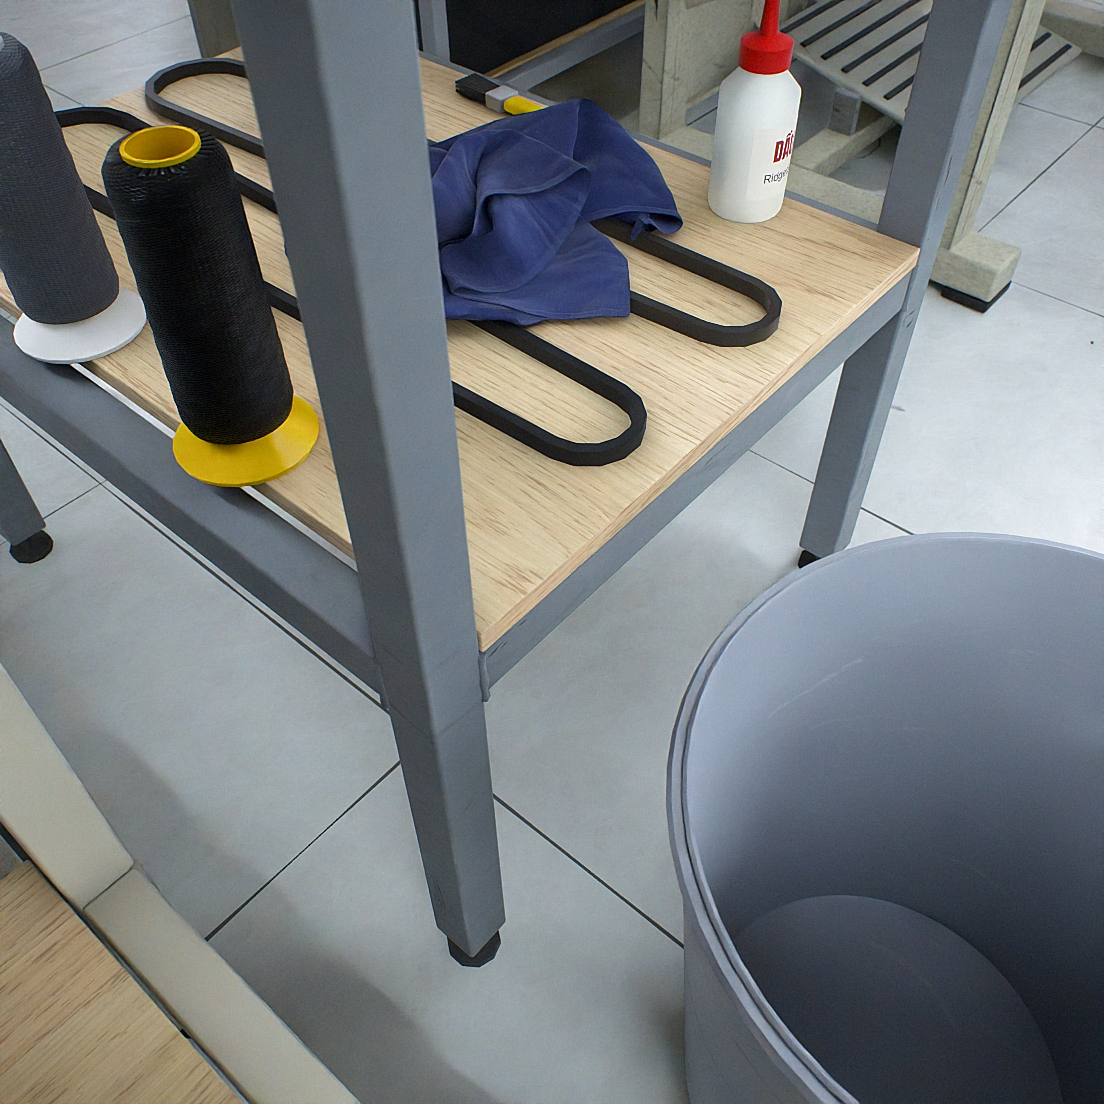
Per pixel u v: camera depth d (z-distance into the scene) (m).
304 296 0.288
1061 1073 0.572
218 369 0.433
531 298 0.559
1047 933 0.568
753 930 0.633
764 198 0.607
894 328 0.643
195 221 0.388
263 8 0.228
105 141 0.695
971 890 0.600
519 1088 0.579
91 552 0.853
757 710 0.471
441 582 0.371
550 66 1.218
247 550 0.463
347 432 0.319
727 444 0.519
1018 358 1.014
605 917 0.644
